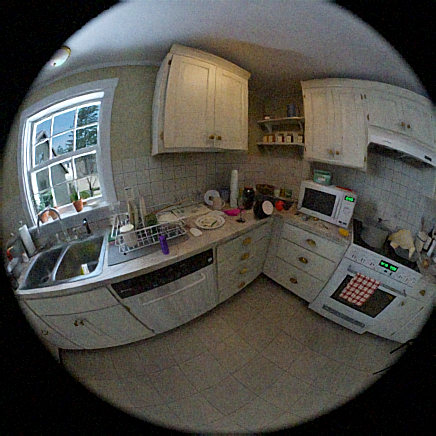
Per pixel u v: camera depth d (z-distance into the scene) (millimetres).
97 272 356
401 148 248
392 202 559
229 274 928
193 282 643
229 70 693
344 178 974
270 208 918
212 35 343
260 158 1697
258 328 829
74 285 230
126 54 293
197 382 318
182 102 611
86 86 266
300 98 1059
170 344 621
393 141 290
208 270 751
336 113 651
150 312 538
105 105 470
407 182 372
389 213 598
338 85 509
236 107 858
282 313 948
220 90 720
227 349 642
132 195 855
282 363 451
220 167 1330
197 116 707
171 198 1092
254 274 1240
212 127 799
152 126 753
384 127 352
